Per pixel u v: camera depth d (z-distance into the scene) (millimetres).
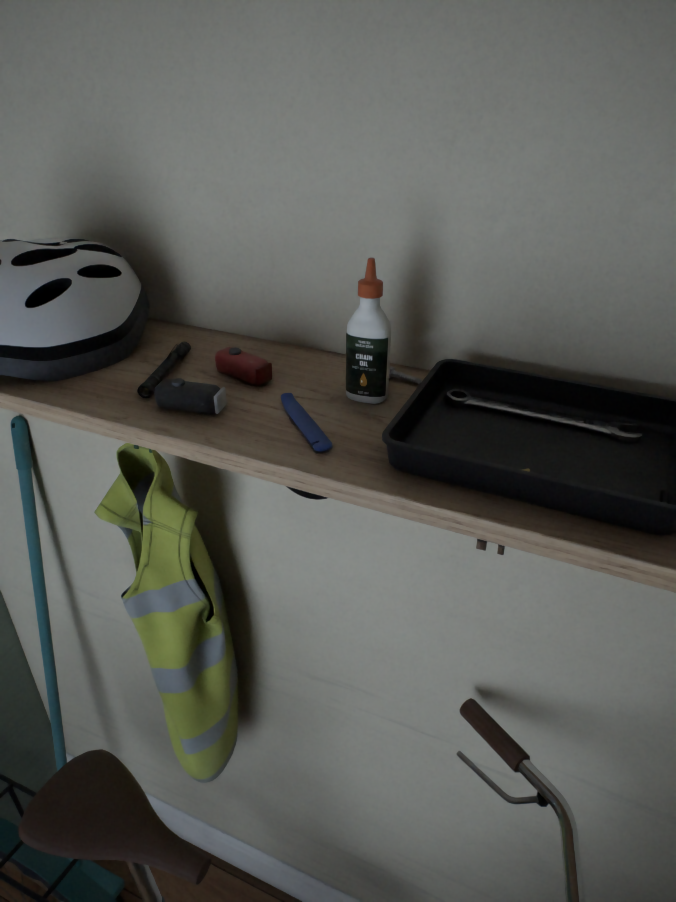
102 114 781
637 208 595
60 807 913
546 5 550
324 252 748
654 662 838
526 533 511
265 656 1197
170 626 1019
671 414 631
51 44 763
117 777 969
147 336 847
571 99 575
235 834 1638
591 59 555
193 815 1689
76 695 1627
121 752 1684
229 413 670
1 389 714
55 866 1072
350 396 693
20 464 1162
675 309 624
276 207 745
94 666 1507
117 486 908
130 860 879
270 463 591
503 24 569
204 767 1192
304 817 1441
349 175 692
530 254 654
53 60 772
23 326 694
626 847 1038
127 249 866
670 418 633
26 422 1147
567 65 564
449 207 665
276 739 1327
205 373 752
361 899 1522
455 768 1124
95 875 1586
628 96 557
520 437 625
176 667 1041
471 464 532
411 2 590
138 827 903
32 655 1619
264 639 1172
